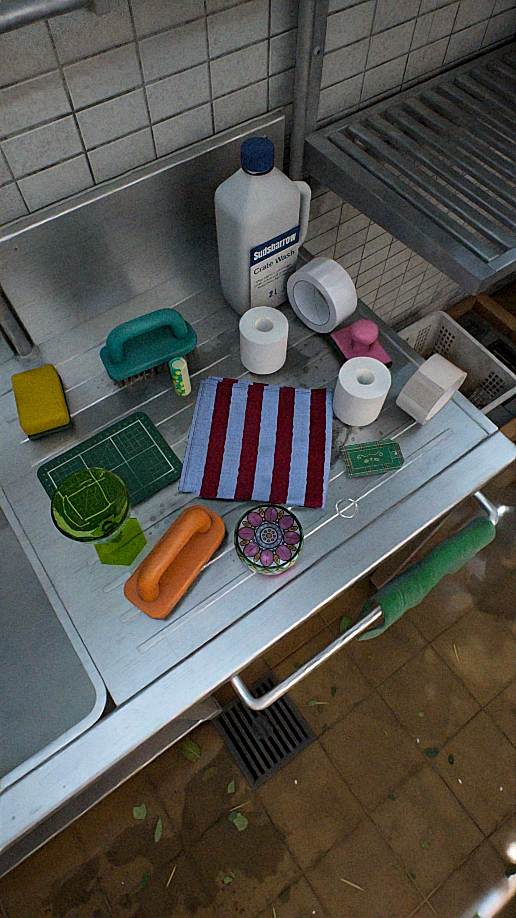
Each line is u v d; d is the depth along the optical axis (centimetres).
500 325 186.6
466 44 95.2
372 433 77.8
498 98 90.9
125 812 126.7
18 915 117.9
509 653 142.8
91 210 72.9
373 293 145.3
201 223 86.5
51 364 83.5
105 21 59.0
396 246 133.7
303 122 81.0
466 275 72.8
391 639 144.6
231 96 75.1
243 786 129.0
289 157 90.1
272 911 117.9
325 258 79.5
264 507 67.7
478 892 119.3
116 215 75.8
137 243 81.8
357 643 144.2
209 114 75.1
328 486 73.8
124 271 84.4
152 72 66.1
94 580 67.9
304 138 83.8
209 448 75.8
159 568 58.5
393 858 122.2
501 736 133.6
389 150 84.4
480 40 96.6
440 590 150.7
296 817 126.0
